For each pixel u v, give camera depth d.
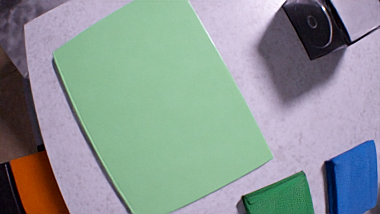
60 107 0.243
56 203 0.483
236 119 0.235
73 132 0.243
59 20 0.243
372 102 0.247
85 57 0.233
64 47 0.233
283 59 0.246
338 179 0.230
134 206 0.234
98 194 0.244
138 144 0.234
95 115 0.233
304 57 0.246
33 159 0.495
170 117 0.234
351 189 0.232
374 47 0.247
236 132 0.235
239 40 0.245
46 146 0.243
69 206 0.243
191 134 0.234
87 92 0.233
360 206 0.232
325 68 0.246
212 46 0.235
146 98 0.234
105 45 0.233
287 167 0.246
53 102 0.243
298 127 0.246
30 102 1.134
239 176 0.235
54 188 0.487
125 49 0.234
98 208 0.244
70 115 0.243
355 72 0.247
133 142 0.234
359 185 0.232
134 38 0.234
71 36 0.243
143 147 0.234
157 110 0.234
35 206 0.482
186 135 0.234
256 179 0.246
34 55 0.242
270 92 0.246
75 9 0.243
